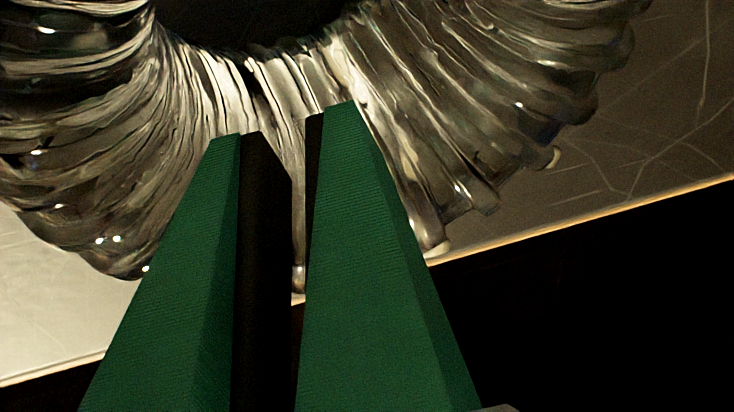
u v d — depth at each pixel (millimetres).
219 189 110
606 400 2015
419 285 97
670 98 196
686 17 185
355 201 102
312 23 160
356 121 110
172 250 106
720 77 197
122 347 99
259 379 100
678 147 204
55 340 179
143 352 97
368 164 105
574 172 198
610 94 190
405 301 92
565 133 192
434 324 96
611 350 1926
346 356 90
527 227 203
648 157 203
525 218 201
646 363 1989
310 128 113
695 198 1758
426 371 86
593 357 1919
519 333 1805
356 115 111
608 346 1916
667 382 2055
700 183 214
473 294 1706
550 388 1929
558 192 200
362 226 100
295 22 159
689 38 188
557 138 192
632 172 204
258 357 101
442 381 85
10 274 168
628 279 1822
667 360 2008
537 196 199
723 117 204
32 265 168
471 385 104
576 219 211
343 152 108
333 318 93
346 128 110
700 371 2071
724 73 197
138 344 98
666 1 182
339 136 110
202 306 99
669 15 184
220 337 100
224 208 108
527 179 195
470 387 102
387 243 97
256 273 105
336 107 113
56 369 187
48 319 176
